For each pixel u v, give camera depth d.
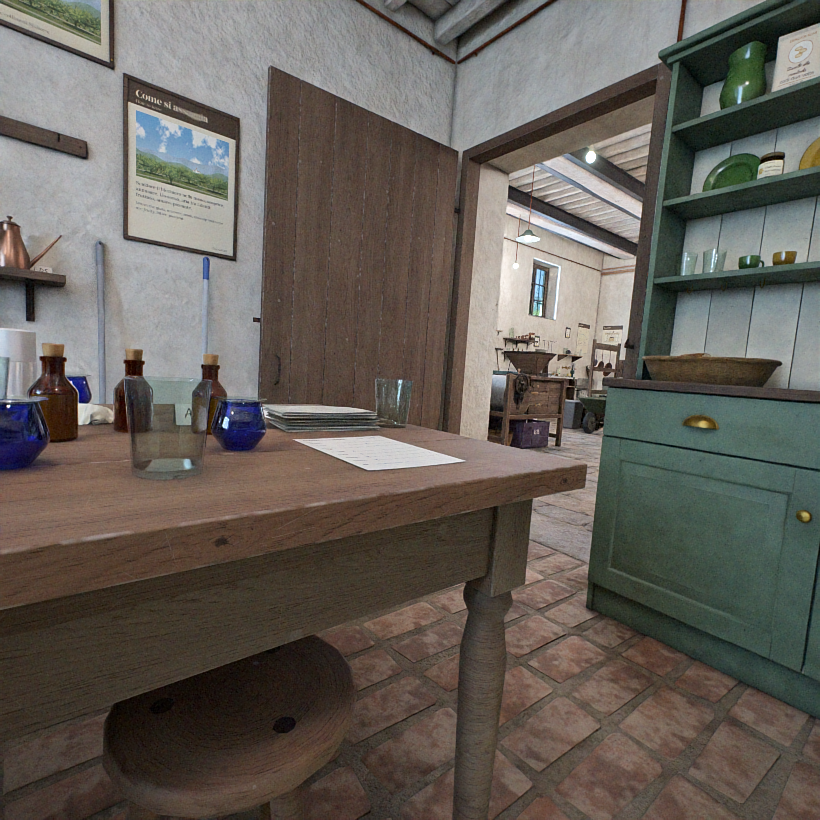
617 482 1.674
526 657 1.463
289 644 0.686
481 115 2.737
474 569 0.612
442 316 2.838
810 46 1.456
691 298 1.860
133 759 0.480
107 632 0.352
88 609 0.343
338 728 0.537
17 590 0.269
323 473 0.489
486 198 3.033
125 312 1.954
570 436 6.983
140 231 1.947
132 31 1.864
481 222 3.031
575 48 2.267
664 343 1.883
